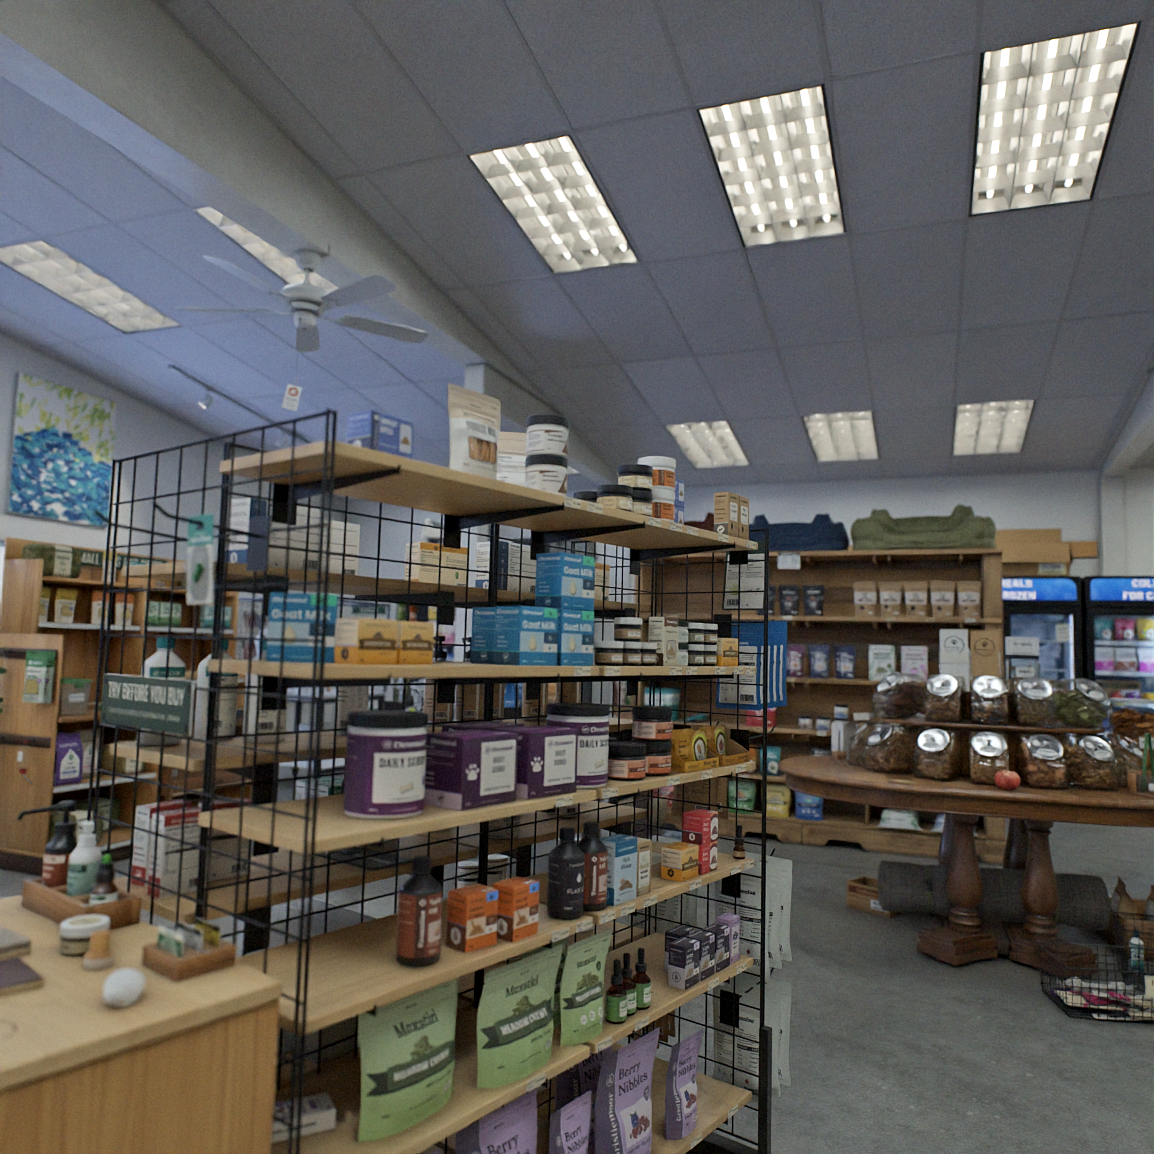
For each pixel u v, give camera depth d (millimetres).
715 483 9633
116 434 8219
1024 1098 2665
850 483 9155
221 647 1368
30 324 7026
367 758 1392
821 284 5603
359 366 7340
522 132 4445
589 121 4333
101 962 1179
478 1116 1462
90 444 7921
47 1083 943
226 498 1464
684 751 2071
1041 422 7417
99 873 1353
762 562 2370
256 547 1325
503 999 1570
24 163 4990
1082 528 8354
